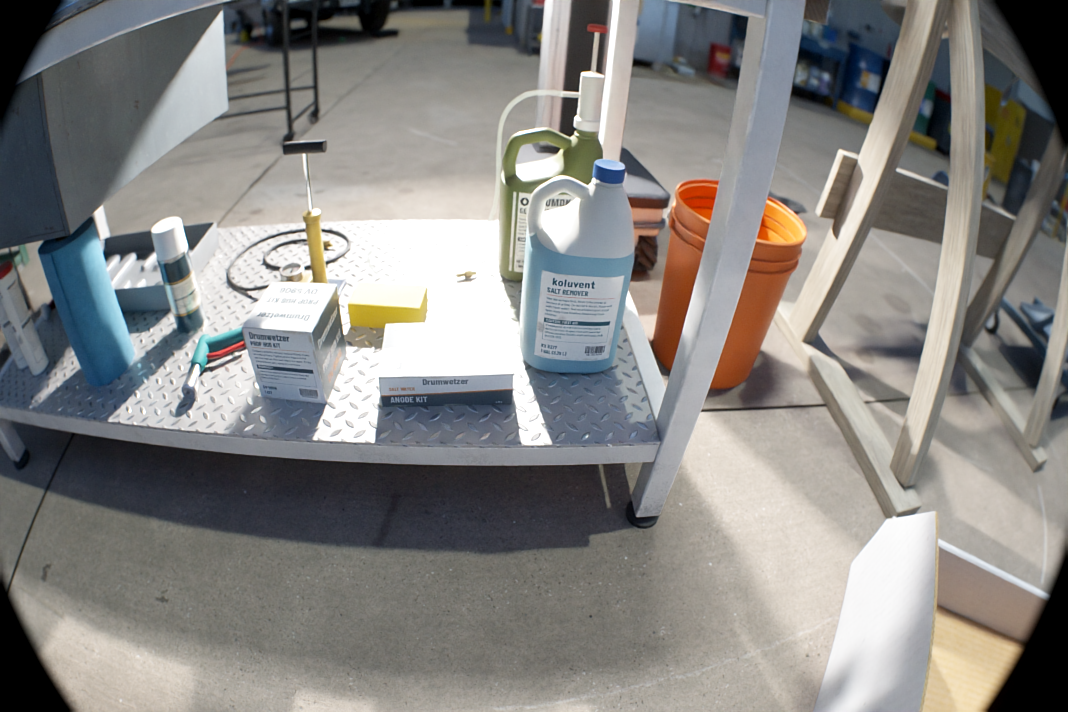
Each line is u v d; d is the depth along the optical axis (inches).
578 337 30.34
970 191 25.31
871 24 209.11
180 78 28.36
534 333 30.68
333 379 29.51
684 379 25.57
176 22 25.53
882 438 37.99
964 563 23.58
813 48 200.88
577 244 27.51
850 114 216.11
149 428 25.27
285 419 27.23
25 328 24.22
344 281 37.68
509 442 27.61
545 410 29.64
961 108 24.48
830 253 42.57
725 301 22.86
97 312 24.90
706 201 44.82
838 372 44.81
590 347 30.82
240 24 331.33
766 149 18.49
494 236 45.37
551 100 55.67
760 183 19.40
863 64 202.84
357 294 33.96
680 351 26.01
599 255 27.49
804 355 47.48
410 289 34.80
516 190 35.39
